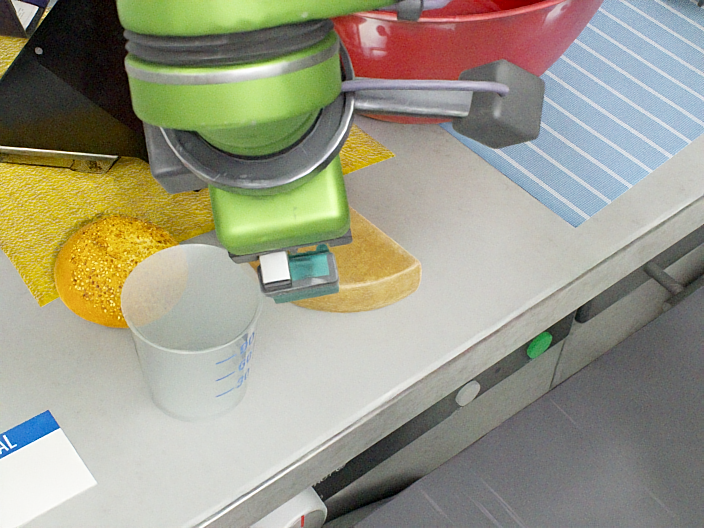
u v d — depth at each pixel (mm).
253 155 410
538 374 929
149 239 699
